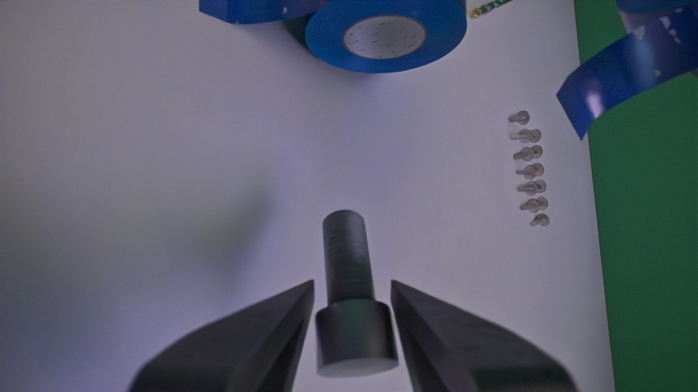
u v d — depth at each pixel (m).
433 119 0.322
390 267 0.267
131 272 0.148
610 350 0.787
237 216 0.183
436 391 0.102
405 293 0.120
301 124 0.215
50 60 0.133
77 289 0.135
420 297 0.114
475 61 0.390
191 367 0.068
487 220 0.388
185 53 0.169
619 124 0.711
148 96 0.156
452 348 0.077
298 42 0.217
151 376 0.066
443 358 0.081
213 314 0.171
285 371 0.107
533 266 0.480
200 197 0.170
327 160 0.228
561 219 0.583
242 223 0.184
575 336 0.601
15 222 0.124
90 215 0.139
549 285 0.522
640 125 0.689
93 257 0.139
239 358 0.073
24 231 0.126
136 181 0.151
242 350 0.076
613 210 0.743
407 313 0.114
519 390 0.064
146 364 0.069
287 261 0.202
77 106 0.138
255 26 0.196
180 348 0.076
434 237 0.312
